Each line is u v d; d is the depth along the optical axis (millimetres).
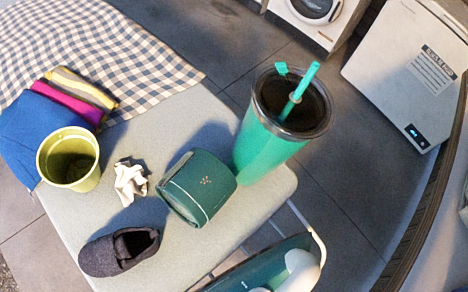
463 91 416
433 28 770
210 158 328
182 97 485
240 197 387
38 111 462
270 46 1707
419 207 966
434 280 244
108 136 460
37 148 436
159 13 1970
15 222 1277
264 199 380
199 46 1750
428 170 1124
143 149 442
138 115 475
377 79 1252
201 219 312
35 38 618
